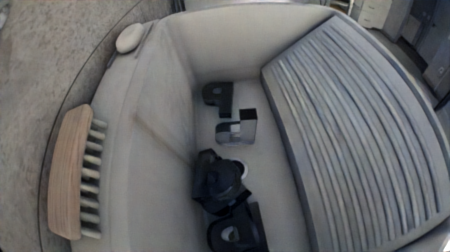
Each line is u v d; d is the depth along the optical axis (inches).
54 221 2.06
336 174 9.56
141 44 8.96
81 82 6.15
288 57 15.45
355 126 9.34
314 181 10.57
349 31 11.13
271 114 16.84
